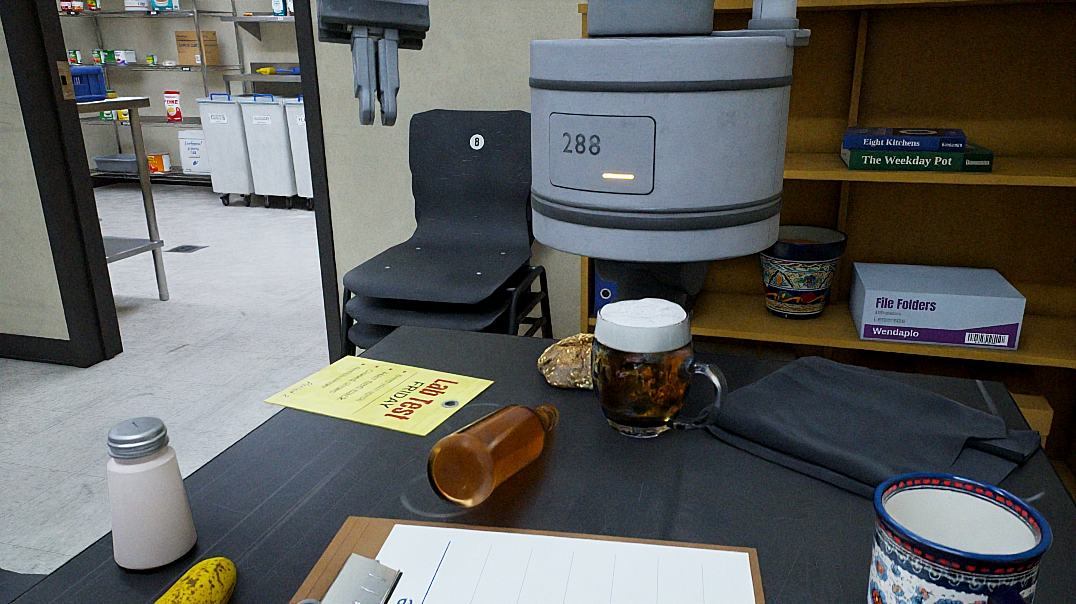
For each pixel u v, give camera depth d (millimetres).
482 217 2236
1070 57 1829
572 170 996
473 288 1867
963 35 1873
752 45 932
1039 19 1824
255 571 615
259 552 638
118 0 6467
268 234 5039
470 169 2237
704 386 931
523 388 930
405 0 734
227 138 5700
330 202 2501
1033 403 1816
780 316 1994
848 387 895
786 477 737
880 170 1749
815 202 2071
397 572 599
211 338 3268
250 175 5811
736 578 594
